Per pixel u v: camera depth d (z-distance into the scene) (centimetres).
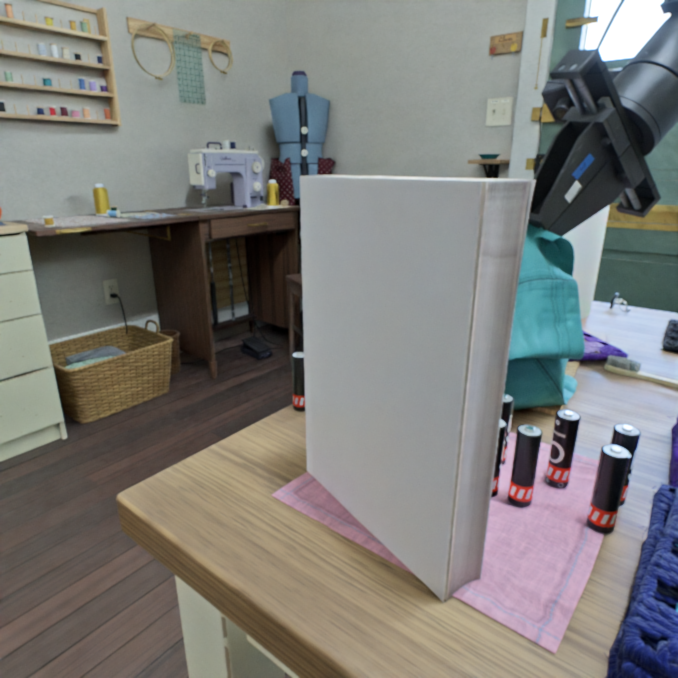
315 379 29.9
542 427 39.0
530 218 37.8
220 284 276.4
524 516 28.9
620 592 23.9
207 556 26.2
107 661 101.5
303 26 274.6
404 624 22.3
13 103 187.9
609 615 22.7
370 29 250.4
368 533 27.7
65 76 199.7
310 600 23.5
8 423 166.8
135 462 169.6
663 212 196.2
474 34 220.3
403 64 244.4
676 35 35.1
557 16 197.5
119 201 227.5
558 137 37.1
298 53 281.3
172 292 237.2
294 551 26.5
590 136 35.5
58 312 216.6
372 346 24.2
